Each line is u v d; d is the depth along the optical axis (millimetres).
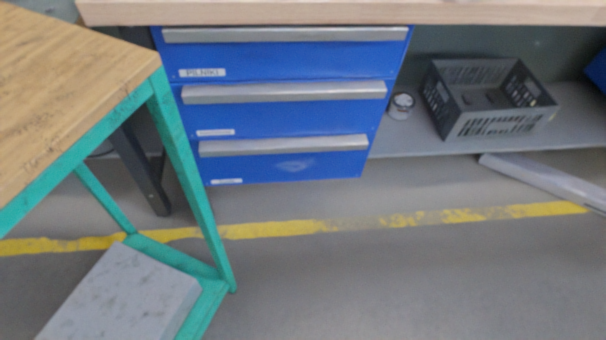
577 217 1373
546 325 1112
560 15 609
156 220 1253
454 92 1465
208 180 981
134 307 837
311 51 657
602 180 1498
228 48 632
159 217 1261
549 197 1424
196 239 1218
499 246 1274
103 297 846
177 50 624
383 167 1465
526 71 1344
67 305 829
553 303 1157
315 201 1343
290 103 765
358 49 665
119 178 1351
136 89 363
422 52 1473
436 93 1323
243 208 1305
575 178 1443
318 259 1201
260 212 1299
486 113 1181
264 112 780
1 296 1062
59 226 1215
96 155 1161
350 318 1091
